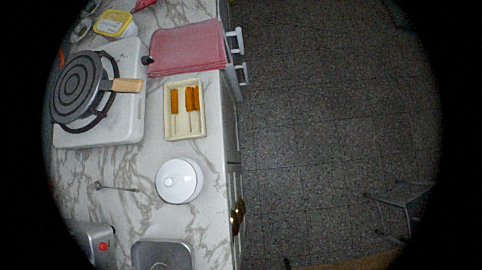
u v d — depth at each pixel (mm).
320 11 1455
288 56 1391
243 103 1349
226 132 729
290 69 1366
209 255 354
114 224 388
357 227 1087
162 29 463
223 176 386
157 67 434
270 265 1097
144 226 380
